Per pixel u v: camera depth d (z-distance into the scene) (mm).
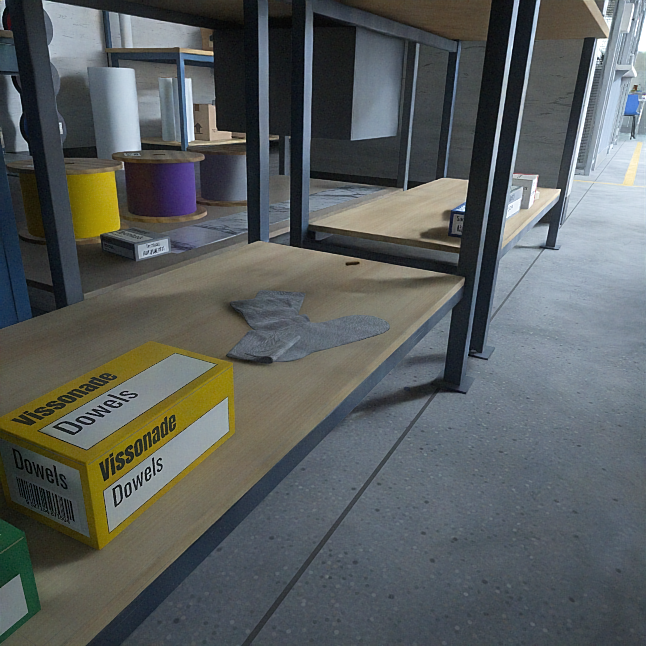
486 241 1311
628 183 4622
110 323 867
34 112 995
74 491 428
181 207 1854
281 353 766
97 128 4264
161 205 1817
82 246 1506
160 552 441
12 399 648
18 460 450
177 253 1470
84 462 409
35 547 442
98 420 461
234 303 938
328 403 666
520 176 1942
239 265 1180
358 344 823
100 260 1389
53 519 456
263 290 1028
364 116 2239
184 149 4444
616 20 4573
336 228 1544
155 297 982
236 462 551
